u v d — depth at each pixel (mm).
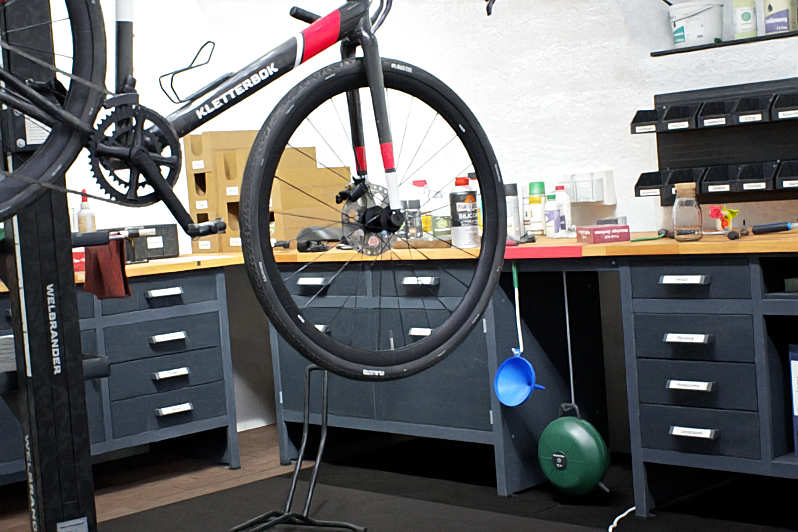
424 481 4806
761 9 4793
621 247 3980
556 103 4961
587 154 4968
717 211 4135
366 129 5727
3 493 5157
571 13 4739
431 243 4678
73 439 3065
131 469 5438
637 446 4042
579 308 4733
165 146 2559
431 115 5416
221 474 5200
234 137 5808
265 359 6252
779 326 3788
